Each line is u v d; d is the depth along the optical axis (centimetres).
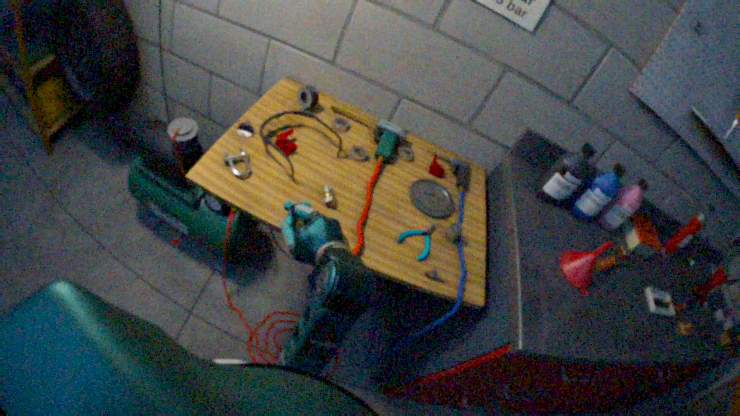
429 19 81.0
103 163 117.6
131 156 130.1
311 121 87.3
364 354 116.7
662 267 88.5
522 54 81.3
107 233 97.7
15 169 76.4
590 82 81.0
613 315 62.4
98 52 74.8
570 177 79.4
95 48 73.7
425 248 70.5
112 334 5.2
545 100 87.5
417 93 94.4
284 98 89.6
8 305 38.4
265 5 85.3
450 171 95.8
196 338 91.2
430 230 75.2
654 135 84.8
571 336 54.0
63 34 76.1
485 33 80.2
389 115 100.5
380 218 72.8
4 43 61.5
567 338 53.4
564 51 78.0
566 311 58.9
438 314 91.4
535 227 76.1
